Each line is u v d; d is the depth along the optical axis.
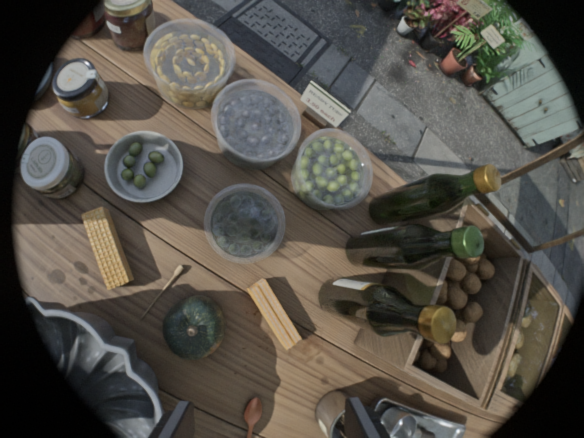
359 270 0.406
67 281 0.267
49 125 0.284
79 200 0.287
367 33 1.754
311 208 0.397
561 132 1.882
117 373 0.261
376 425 0.113
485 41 1.587
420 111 1.786
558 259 2.221
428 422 0.398
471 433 0.435
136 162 0.314
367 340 0.357
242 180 0.366
